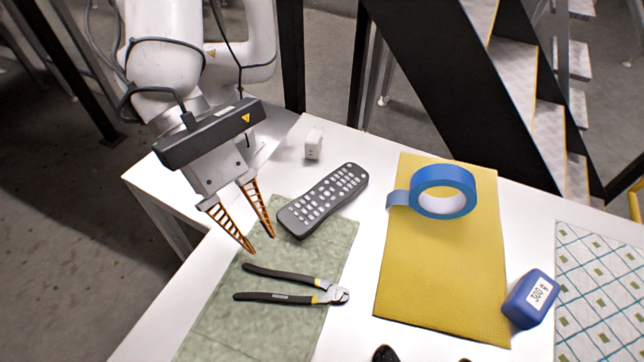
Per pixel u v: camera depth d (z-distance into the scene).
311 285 0.509
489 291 0.515
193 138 0.330
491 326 0.481
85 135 1.951
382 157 0.696
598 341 0.474
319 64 2.537
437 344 0.465
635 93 2.470
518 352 0.462
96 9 3.001
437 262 0.542
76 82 1.606
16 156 1.824
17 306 1.313
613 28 3.180
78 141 1.917
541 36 2.995
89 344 1.238
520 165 0.900
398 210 0.608
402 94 2.332
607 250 0.572
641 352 0.466
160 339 0.455
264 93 2.276
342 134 0.737
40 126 1.986
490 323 0.484
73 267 1.429
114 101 1.913
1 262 1.427
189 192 0.744
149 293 1.372
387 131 2.076
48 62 1.904
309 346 0.454
